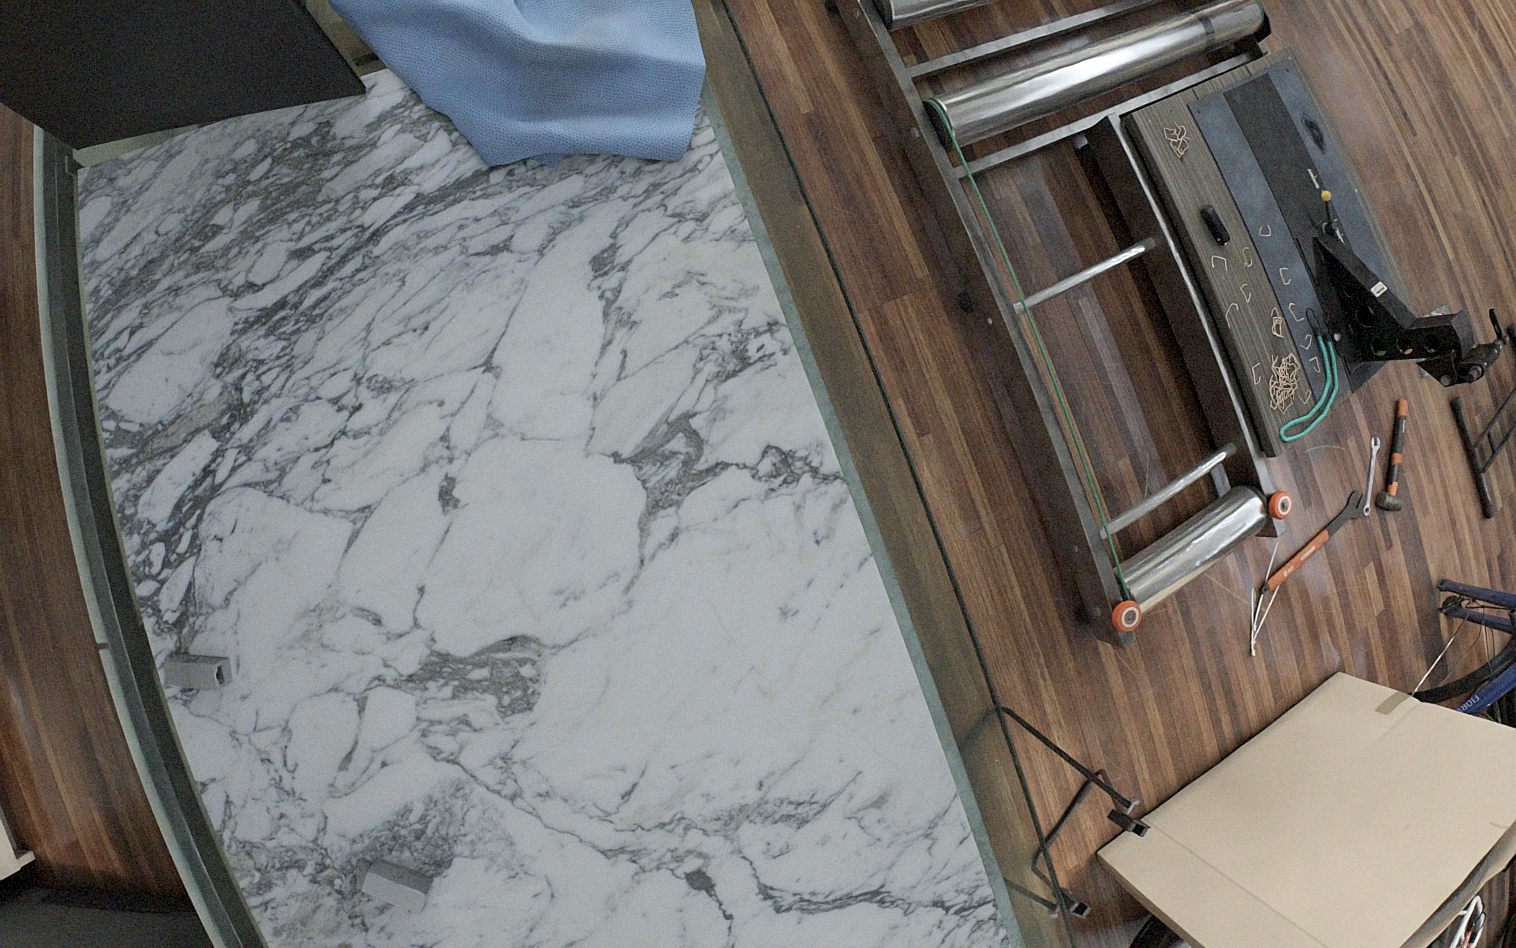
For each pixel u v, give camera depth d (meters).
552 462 0.431
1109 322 1.462
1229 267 1.332
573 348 0.458
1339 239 1.320
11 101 0.413
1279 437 1.192
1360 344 1.239
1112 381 1.412
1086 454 1.354
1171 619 1.208
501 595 0.398
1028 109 1.465
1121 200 1.506
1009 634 1.215
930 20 1.600
